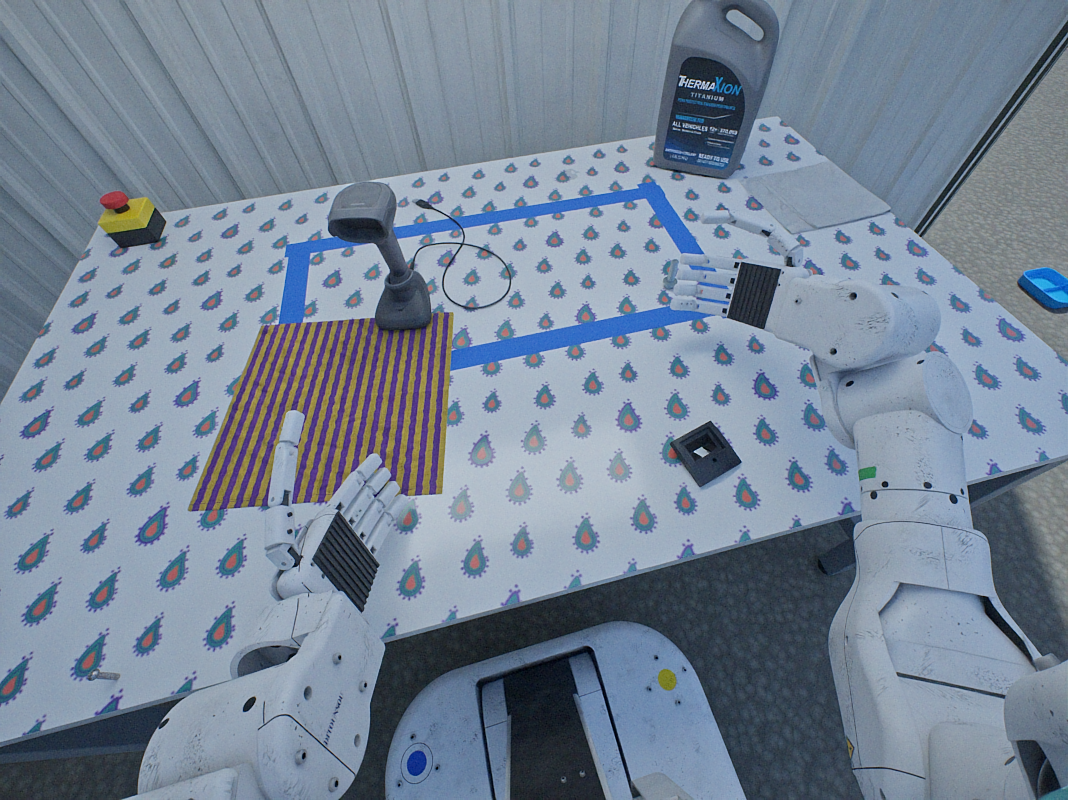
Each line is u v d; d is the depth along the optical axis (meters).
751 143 1.004
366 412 0.622
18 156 0.984
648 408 0.613
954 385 0.416
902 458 0.395
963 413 0.411
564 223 0.857
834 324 0.438
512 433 0.597
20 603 0.494
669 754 0.683
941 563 0.353
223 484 0.567
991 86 1.420
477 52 1.032
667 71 0.817
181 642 0.467
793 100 1.304
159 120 0.993
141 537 0.532
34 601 0.494
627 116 1.228
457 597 0.483
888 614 0.359
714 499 0.537
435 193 0.929
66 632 0.476
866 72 1.289
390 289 0.669
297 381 0.657
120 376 0.674
